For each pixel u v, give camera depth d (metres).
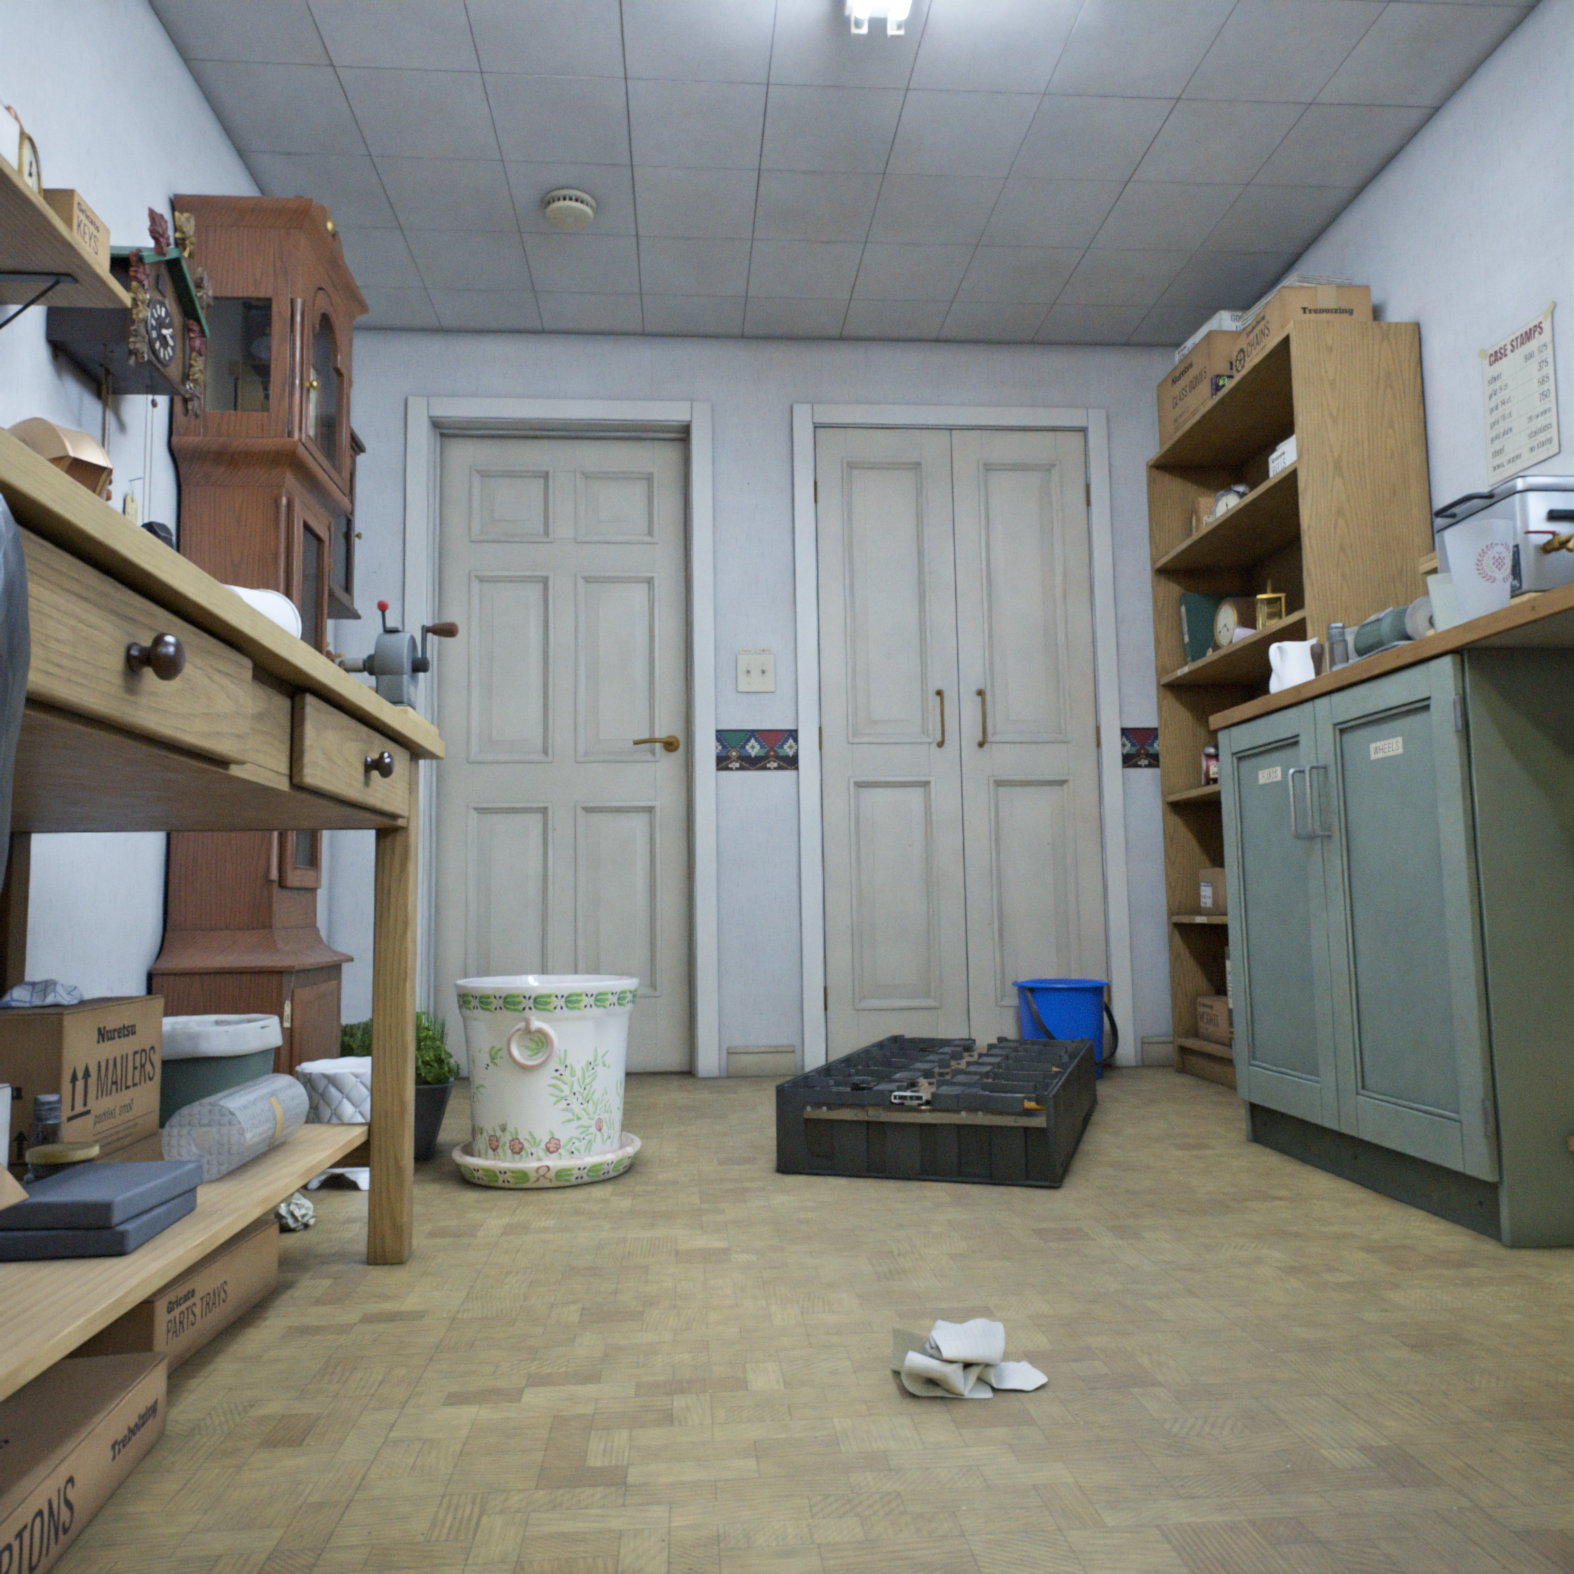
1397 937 1.949
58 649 0.753
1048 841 3.724
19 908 1.740
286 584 2.508
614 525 3.824
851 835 3.669
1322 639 2.743
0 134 1.549
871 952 3.651
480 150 2.854
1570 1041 1.741
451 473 3.792
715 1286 1.582
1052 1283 1.572
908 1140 2.182
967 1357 1.218
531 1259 1.720
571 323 3.691
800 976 3.618
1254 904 2.434
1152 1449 1.092
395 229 3.176
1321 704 2.152
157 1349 1.281
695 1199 2.060
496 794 3.703
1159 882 3.733
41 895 1.952
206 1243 1.144
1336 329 2.821
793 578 3.739
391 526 3.657
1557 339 2.403
